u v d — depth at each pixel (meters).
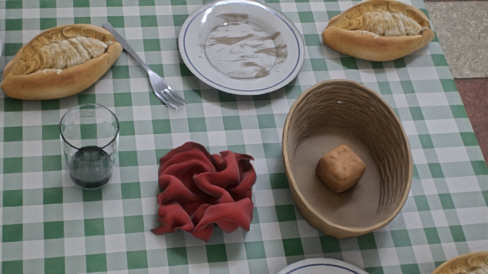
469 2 2.461
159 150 1.100
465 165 1.151
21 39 1.183
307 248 1.041
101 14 1.230
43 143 1.083
